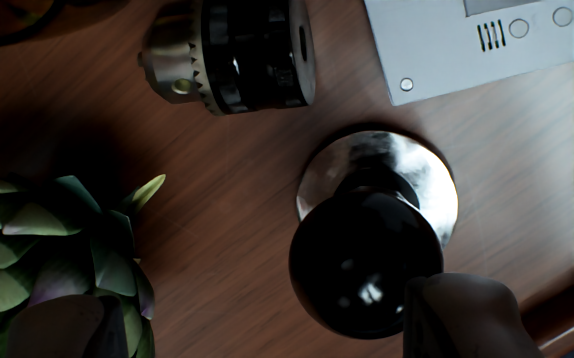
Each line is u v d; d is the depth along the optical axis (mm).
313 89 287
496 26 268
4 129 332
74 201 275
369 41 292
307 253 234
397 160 294
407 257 226
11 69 322
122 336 98
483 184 302
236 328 343
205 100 268
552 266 308
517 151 296
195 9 263
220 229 329
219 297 340
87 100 320
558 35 265
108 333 92
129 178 329
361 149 295
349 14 290
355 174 297
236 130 313
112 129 323
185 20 271
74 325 90
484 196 304
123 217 269
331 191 303
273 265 330
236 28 256
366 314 226
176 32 268
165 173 325
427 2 267
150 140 321
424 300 94
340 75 298
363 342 334
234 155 317
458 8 268
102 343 89
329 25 293
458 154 300
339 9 290
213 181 322
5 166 338
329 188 303
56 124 327
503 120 293
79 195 270
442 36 272
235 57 257
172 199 328
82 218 282
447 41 272
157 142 321
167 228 333
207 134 316
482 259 312
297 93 263
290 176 315
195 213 329
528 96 288
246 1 260
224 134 315
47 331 89
